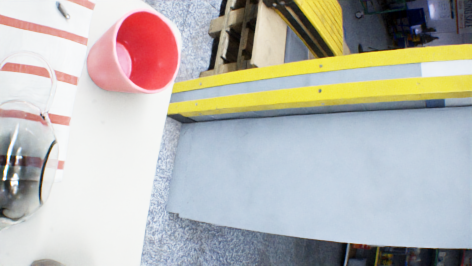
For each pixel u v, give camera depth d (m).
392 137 0.954
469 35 7.729
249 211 1.210
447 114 0.848
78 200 0.396
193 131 1.518
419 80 0.830
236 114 1.342
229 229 1.858
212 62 1.778
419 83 0.828
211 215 1.313
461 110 0.819
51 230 0.359
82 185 0.403
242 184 1.266
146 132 0.494
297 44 1.609
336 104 1.040
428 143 0.870
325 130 1.115
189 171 1.459
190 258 1.594
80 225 0.395
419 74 0.837
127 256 0.452
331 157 1.073
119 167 0.452
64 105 0.383
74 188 0.392
